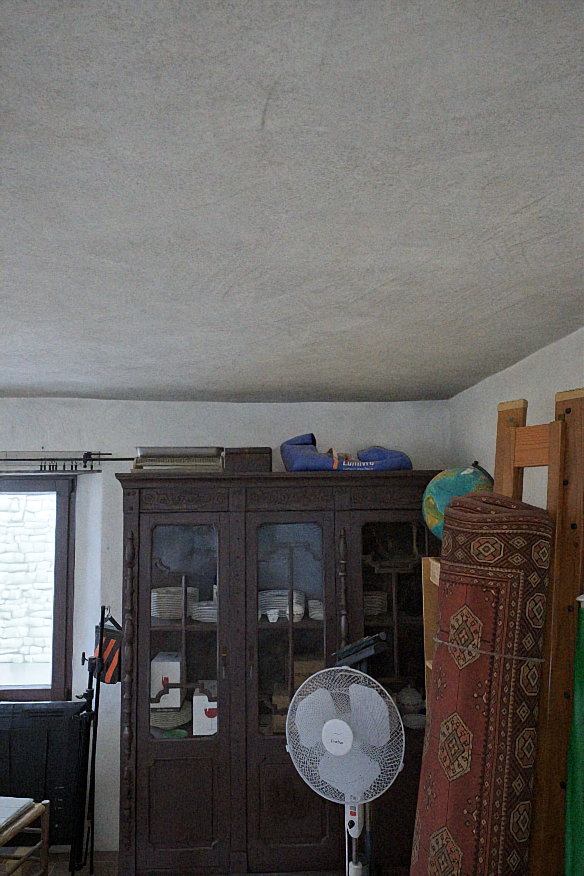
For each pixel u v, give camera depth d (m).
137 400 3.538
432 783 1.858
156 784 2.914
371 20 0.756
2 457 3.454
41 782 3.202
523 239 1.382
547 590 1.887
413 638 3.459
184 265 1.533
